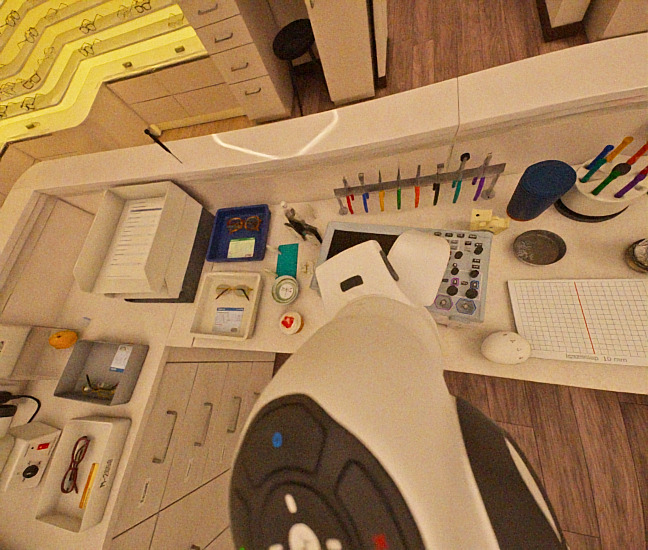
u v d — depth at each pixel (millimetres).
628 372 532
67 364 887
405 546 71
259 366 1423
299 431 86
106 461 747
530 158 672
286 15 2129
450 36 2133
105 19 2122
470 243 570
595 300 571
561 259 622
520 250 647
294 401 93
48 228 1034
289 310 778
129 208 940
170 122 2792
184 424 966
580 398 1222
